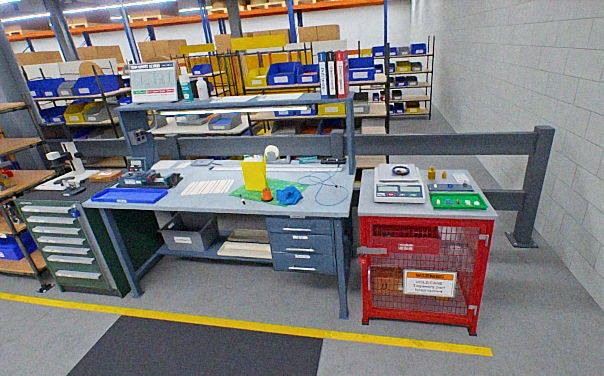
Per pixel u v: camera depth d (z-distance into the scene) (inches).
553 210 96.32
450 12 229.17
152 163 99.59
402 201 65.24
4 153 86.28
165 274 99.39
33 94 144.77
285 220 69.51
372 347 70.79
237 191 76.93
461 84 201.53
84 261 85.02
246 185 76.87
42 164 134.90
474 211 60.73
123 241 91.08
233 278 95.51
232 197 74.22
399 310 73.71
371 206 65.59
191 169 93.69
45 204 80.74
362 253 67.93
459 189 68.85
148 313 84.41
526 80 113.23
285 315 81.02
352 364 67.41
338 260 71.78
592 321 72.65
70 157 91.00
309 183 78.47
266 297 87.33
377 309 74.47
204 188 79.84
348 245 95.07
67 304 90.12
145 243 99.74
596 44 76.88
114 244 83.73
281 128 137.72
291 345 72.35
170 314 83.55
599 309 75.53
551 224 97.47
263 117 126.52
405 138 94.58
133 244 94.81
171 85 86.36
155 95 87.77
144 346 74.89
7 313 88.05
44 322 84.38
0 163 111.43
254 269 98.74
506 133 88.88
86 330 80.99
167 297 89.94
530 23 109.90
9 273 105.36
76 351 75.28
